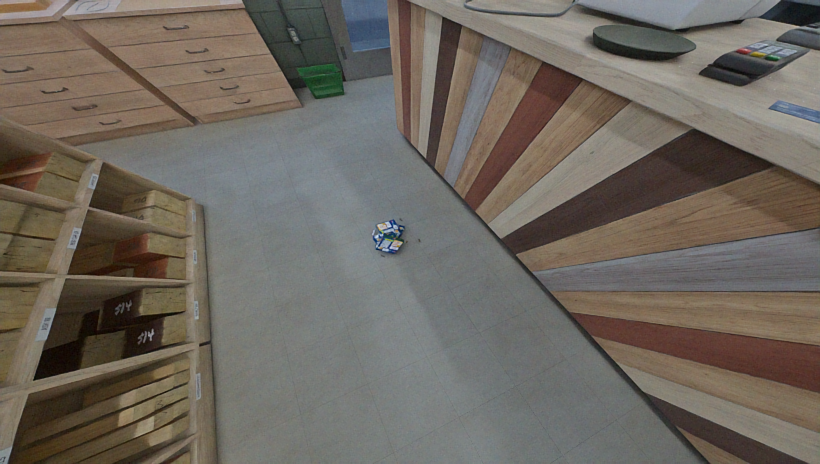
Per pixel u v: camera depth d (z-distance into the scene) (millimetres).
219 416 744
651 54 355
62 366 627
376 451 701
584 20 497
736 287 384
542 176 636
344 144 1600
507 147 700
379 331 899
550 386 803
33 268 552
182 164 1456
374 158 1516
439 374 819
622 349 707
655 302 529
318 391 786
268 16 1556
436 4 626
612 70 364
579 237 630
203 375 779
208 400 751
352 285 1007
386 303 963
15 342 473
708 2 389
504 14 517
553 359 852
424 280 1025
